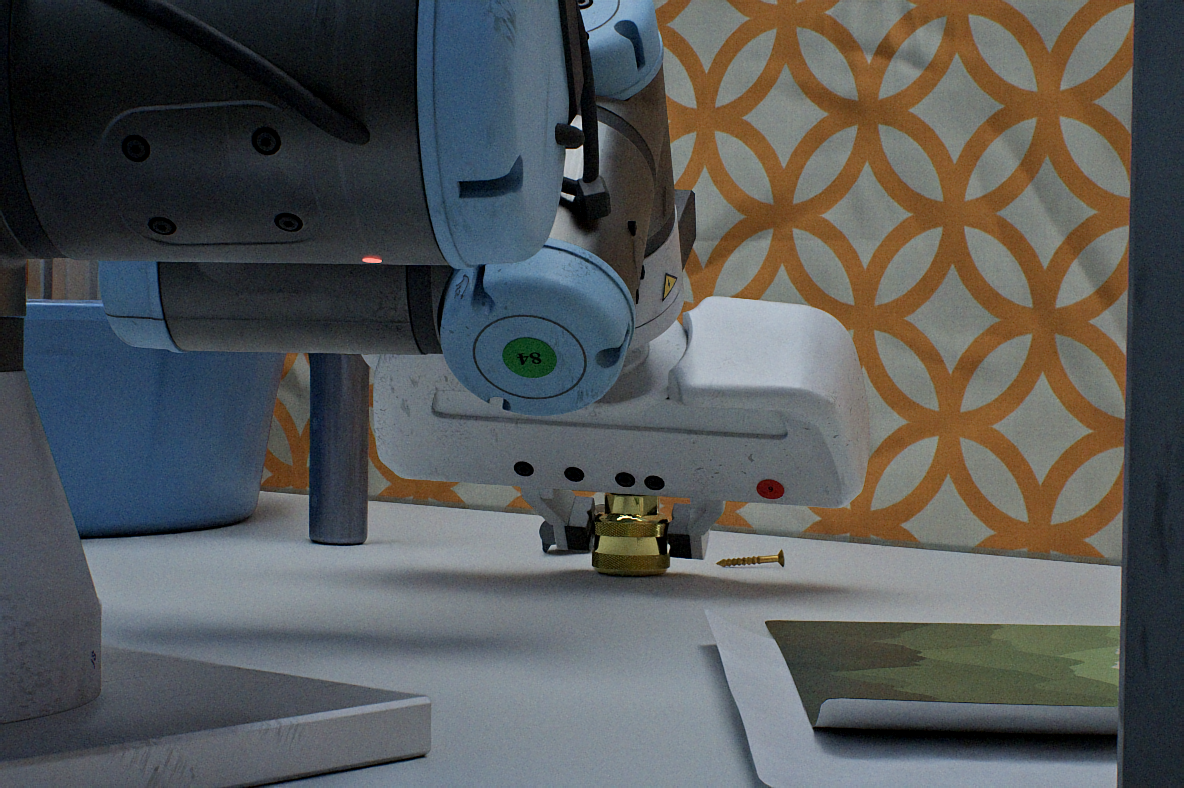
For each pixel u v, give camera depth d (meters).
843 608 0.957
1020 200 1.164
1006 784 0.602
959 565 1.125
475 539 1.214
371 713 0.613
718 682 0.763
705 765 0.624
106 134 0.560
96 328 1.159
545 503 1.053
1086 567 1.125
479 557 1.128
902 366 1.207
